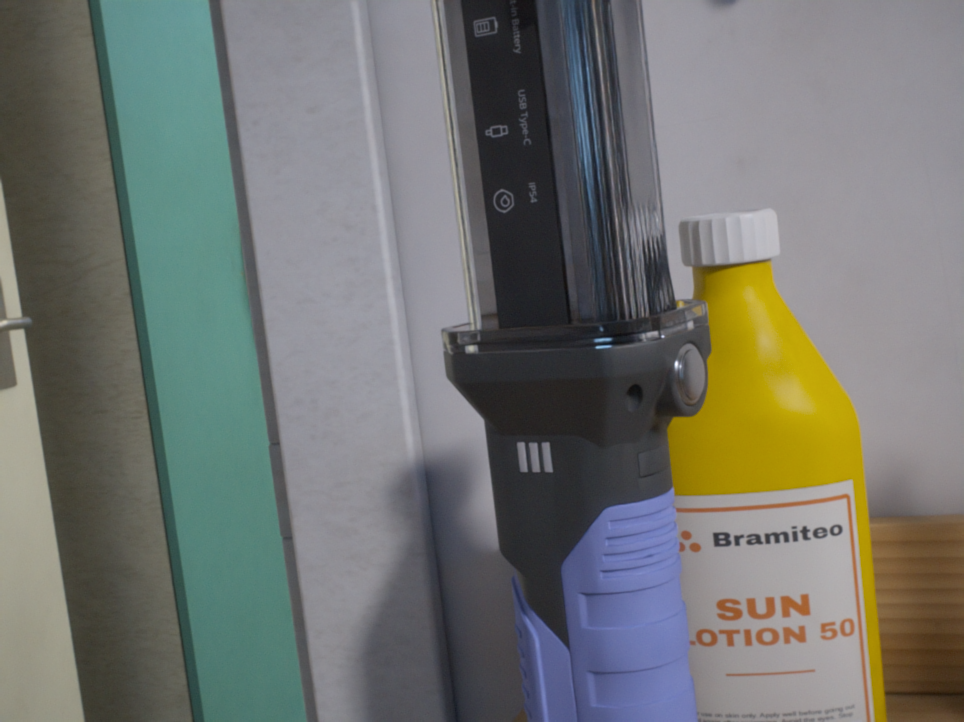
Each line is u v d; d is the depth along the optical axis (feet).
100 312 6.926
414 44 2.012
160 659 7.103
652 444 1.125
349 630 2.127
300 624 2.198
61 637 6.644
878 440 1.884
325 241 2.049
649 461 1.124
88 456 7.067
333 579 2.124
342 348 2.065
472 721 2.135
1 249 6.445
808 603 1.449
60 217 6.921
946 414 1.851
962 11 1.776
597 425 1.100
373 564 2.099
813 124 1.853
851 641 1.460
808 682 1.459
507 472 1.159
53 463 7.140
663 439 1.138
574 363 1.080
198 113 7.459
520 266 1.120
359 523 2.096
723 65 1.879
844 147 1.845
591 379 1.074
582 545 1.130
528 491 1.150
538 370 1.099
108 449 7.024
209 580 7.219
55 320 7.015
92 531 7.124
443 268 2.046
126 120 6.821
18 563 6.382
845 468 1.445
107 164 6.795
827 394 1.444
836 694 1.461
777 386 1.434
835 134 1.846
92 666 7.241
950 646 1.840
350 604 2.120
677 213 1.926
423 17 2.002
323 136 2.027
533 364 1.100
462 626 2.117
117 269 6.861
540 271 1.111
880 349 1.866
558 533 1.141
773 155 1.875
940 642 1.844
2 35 6.880
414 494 2.062
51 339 7.039
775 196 1.882
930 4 1.787
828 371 1.465
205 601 7.169
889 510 1.892
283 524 2.182
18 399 6.476
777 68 1.857
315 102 2.023
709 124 1.896
